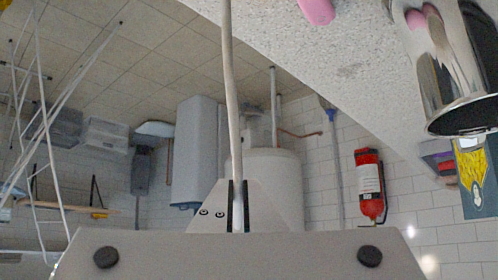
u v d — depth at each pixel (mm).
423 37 180
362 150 1651
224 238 71
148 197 3398
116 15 1442
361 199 1608
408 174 1602
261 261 65
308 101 2203
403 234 1539
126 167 3298
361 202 1606
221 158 2343
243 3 249
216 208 116
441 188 1441
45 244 2439
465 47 154
